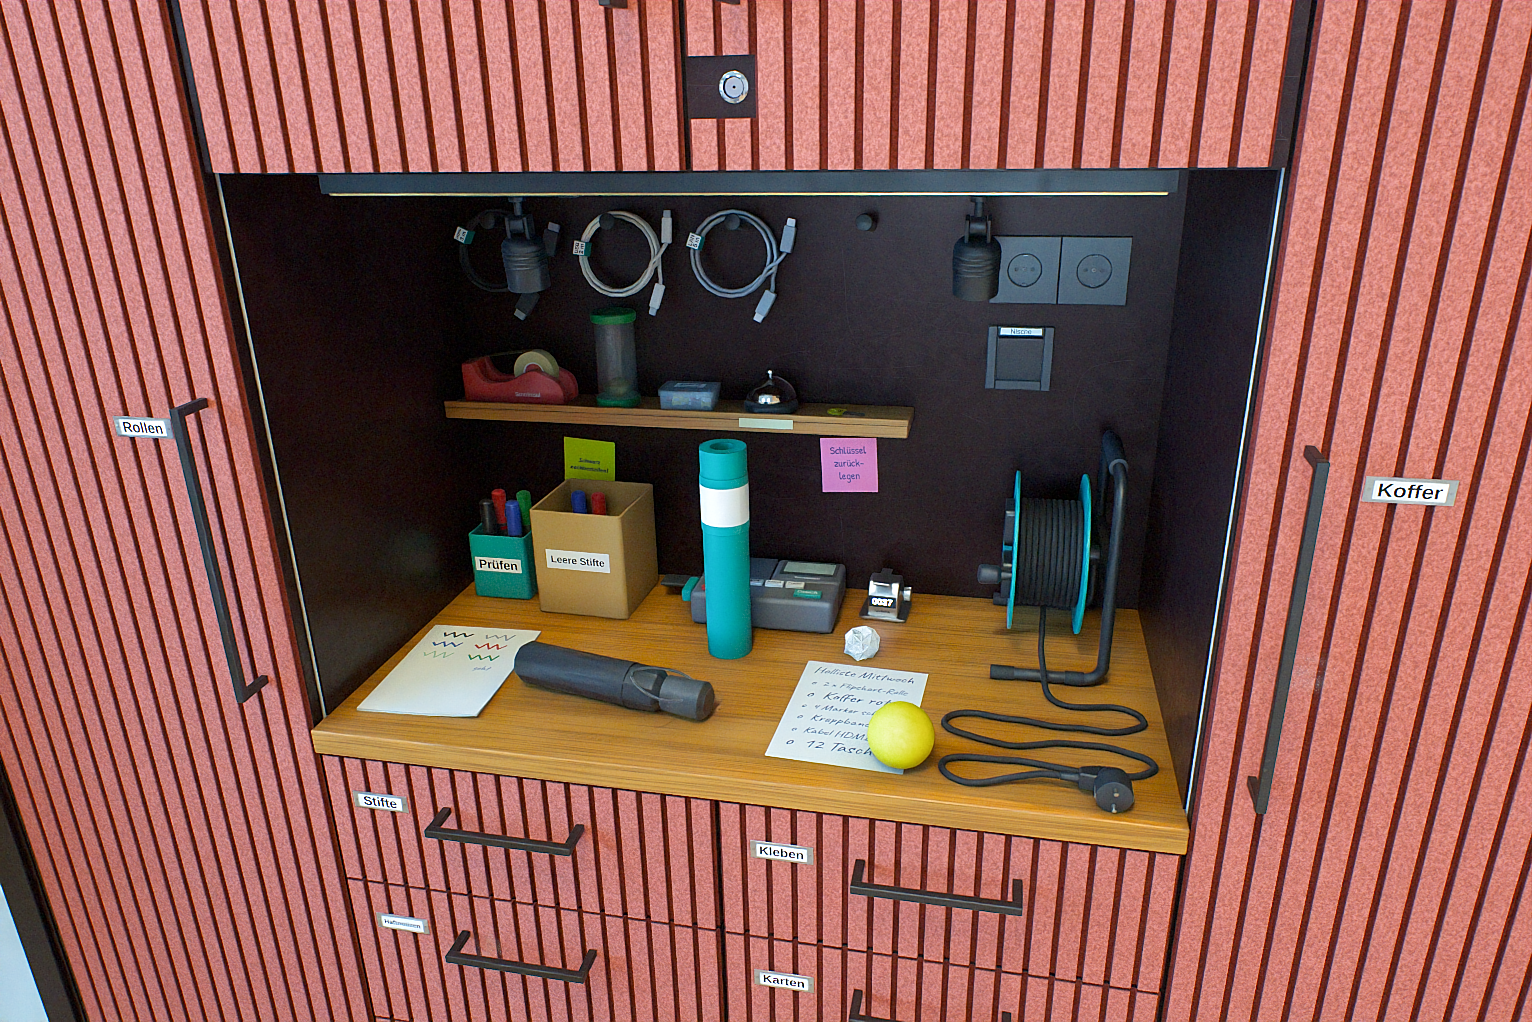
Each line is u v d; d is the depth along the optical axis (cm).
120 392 111.3
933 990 117.0
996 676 128.5
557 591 146.4
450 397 148.1
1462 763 94.9
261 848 131.2
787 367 143.5
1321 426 87.1
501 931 127.7
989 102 83.5
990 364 136.7
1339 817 99.3
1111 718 120.8
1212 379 103.9
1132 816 104.7
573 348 149.0
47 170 103.3
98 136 100.8
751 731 119.8
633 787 115.0
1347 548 90.7
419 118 93.6
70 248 105.9
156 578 119.0
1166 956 111.6
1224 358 98.9
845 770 112.7
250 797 128.4
